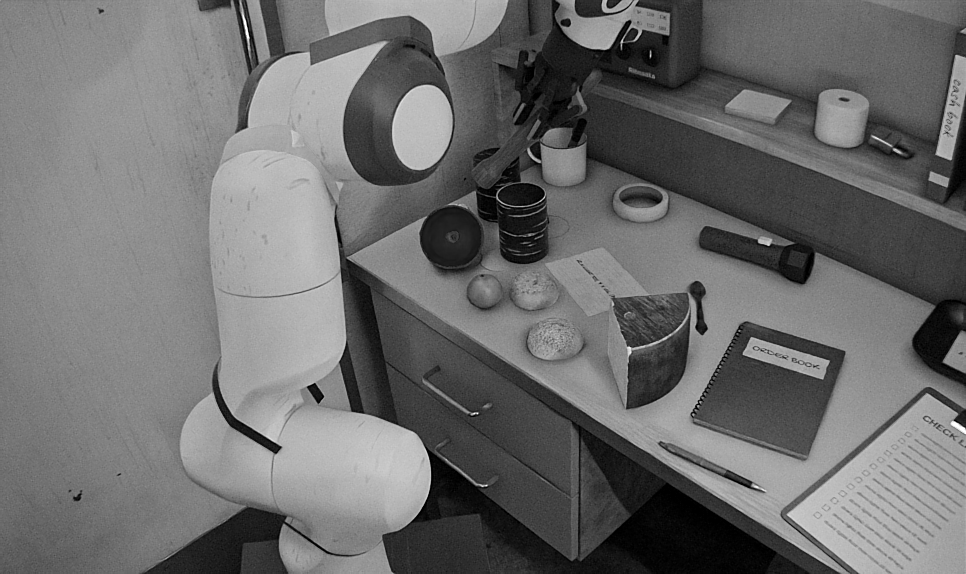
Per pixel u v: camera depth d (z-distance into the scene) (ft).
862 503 2.748
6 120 2.750
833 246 3.996
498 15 2.426
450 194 5.050
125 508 3.867
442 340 3.975
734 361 3.406
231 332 2.129
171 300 3.622
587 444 3.606
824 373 3.283
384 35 2.094
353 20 2.139
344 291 4.758
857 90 3.487
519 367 3.544
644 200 4.614
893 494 2.760
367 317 4.976
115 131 3.104
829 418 3.132
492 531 5.890
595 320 3.767
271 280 2.039
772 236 4.229
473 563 3.374
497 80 4.545
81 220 3.149
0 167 2.804
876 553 2.563
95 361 3.445
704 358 3.495
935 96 3.193
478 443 4.214
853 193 3.761
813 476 2.900
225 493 2.387
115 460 3.719
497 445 4.066
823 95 3.294
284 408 2.392
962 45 2.526
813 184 3.923
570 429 3.463
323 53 2.127
